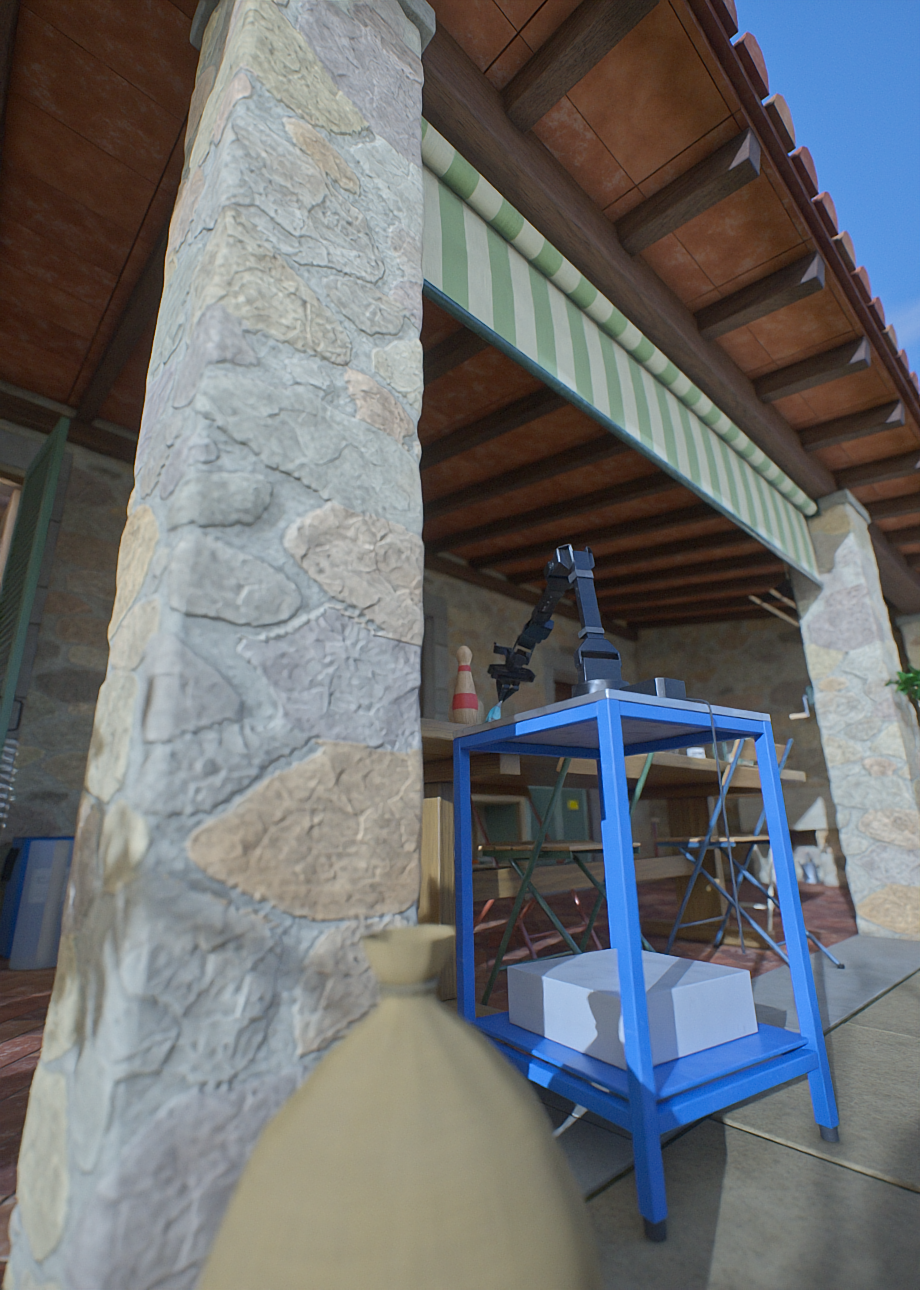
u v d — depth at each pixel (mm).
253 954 627
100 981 602
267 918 650
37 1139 664
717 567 5026
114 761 723
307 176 940
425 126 1464
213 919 607
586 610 1342
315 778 722
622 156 1782
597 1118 1068
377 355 968
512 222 1681
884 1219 792
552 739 1358
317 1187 391
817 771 5765
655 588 6045
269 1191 400
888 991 1876
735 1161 929
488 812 5181
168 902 585
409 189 1116
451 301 1440
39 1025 1664
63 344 3006
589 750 1504
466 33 1521
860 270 2182
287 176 914
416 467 968
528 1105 488
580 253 1862
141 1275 507
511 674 1721
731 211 1919
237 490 733
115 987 555
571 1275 419
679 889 2832
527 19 1480
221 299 786
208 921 603
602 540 4623
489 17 1484
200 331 799
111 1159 518
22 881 2678
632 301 2035
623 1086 846
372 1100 430
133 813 623
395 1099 432
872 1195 843
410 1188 390
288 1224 383
